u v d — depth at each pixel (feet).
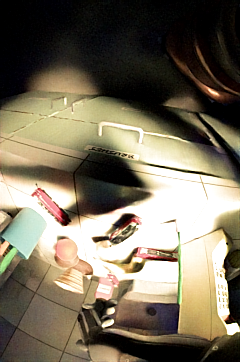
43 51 3.119
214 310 0.309
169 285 1.091
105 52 2.906
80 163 0.784
